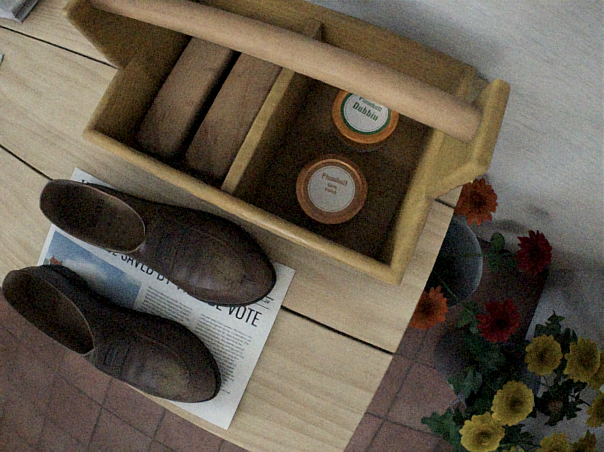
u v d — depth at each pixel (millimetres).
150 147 324
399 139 358
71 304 321
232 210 261
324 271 346
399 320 334
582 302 847
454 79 292
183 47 356
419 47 280
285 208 349
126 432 1028
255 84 332
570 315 876
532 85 350
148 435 1028
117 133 314
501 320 552
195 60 340
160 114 330
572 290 918
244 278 311
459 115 178
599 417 482
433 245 346
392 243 284
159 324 321
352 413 317
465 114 178
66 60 407
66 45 412
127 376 290
